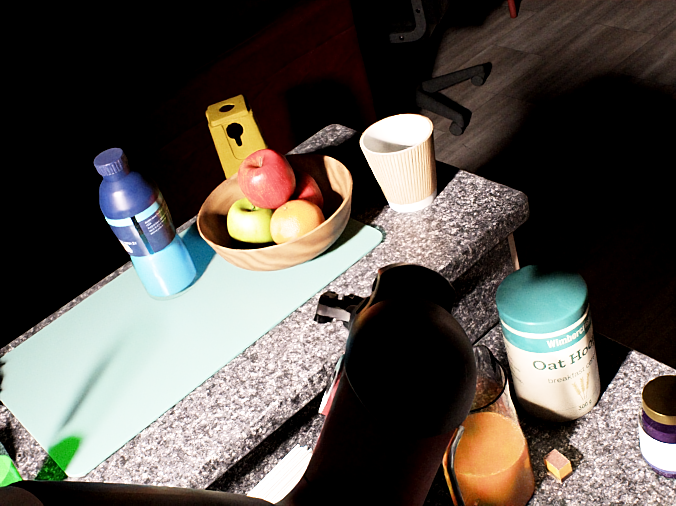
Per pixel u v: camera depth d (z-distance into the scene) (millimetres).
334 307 849
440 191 1347
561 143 3312
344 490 615
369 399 608
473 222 1270
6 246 2366
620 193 3007
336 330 1173
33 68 5244
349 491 614
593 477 1140
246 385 1138
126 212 1203
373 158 1270
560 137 3342
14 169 2440
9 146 2398
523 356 1159
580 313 1119
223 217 1350
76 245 2498
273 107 2774
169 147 2573
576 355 1149
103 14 5633
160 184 2600
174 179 2622
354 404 618
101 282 1396
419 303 655
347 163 1460
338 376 667
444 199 1329
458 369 606
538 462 1179
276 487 1052
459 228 1268
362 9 3407
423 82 3697
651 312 2570
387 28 3261
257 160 1259
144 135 2507
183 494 516
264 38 2660
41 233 2414
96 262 2564
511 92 3673
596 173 3122
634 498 1103
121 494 476
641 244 2793
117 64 2527
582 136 3311
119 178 1198
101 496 463
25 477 1116
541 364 1153
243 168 1244
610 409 1213
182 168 2625
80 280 2552
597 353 1293
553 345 1129
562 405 1195
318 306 847
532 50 3890
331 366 1139
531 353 1146
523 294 1153
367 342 618
